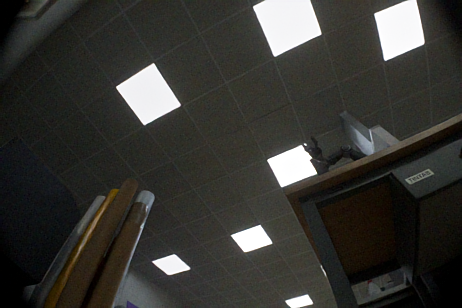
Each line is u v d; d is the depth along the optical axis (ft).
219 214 12.206
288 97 8.898
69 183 10.945
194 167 10.563
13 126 9.189
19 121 9.080
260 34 7.701
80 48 7.700
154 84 8.483
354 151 3.580
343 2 7.136
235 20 7.452
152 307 14.716
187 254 14.021
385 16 7.285
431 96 8.889
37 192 3.428
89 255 3.147
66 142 9.717
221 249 13.806
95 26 7.347
